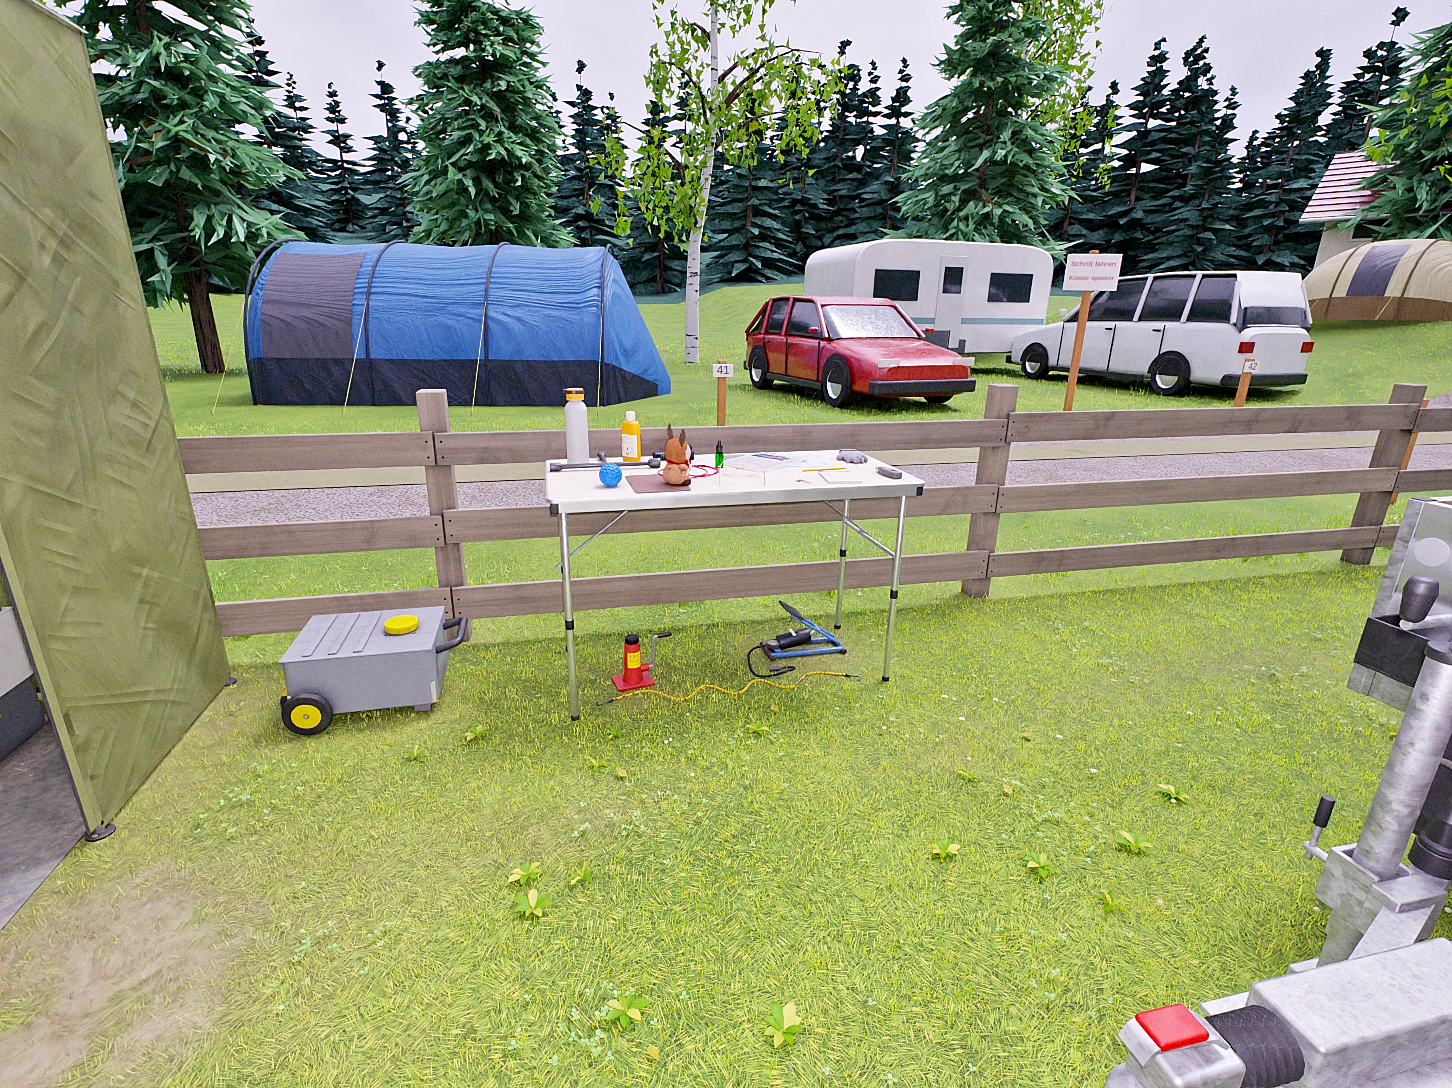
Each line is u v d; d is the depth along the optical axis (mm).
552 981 1351
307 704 2076
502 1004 1305
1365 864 1014
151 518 1977
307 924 1469
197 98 11684
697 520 2756
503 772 1958
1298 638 2835
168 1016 1276
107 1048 1220
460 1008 1297
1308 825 1791
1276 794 1906
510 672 2496
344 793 1866
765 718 2233
